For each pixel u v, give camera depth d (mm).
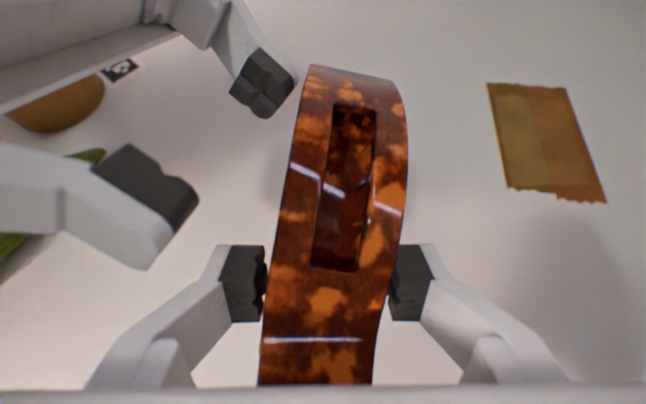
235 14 102
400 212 80
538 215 271
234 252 86
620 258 251
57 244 274
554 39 376
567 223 267
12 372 228
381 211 80
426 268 81
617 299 237
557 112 323
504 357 58
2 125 342
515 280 246
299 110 85
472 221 271
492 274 249
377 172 81
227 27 107
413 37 387
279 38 395
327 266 99
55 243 274
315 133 82
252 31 102
